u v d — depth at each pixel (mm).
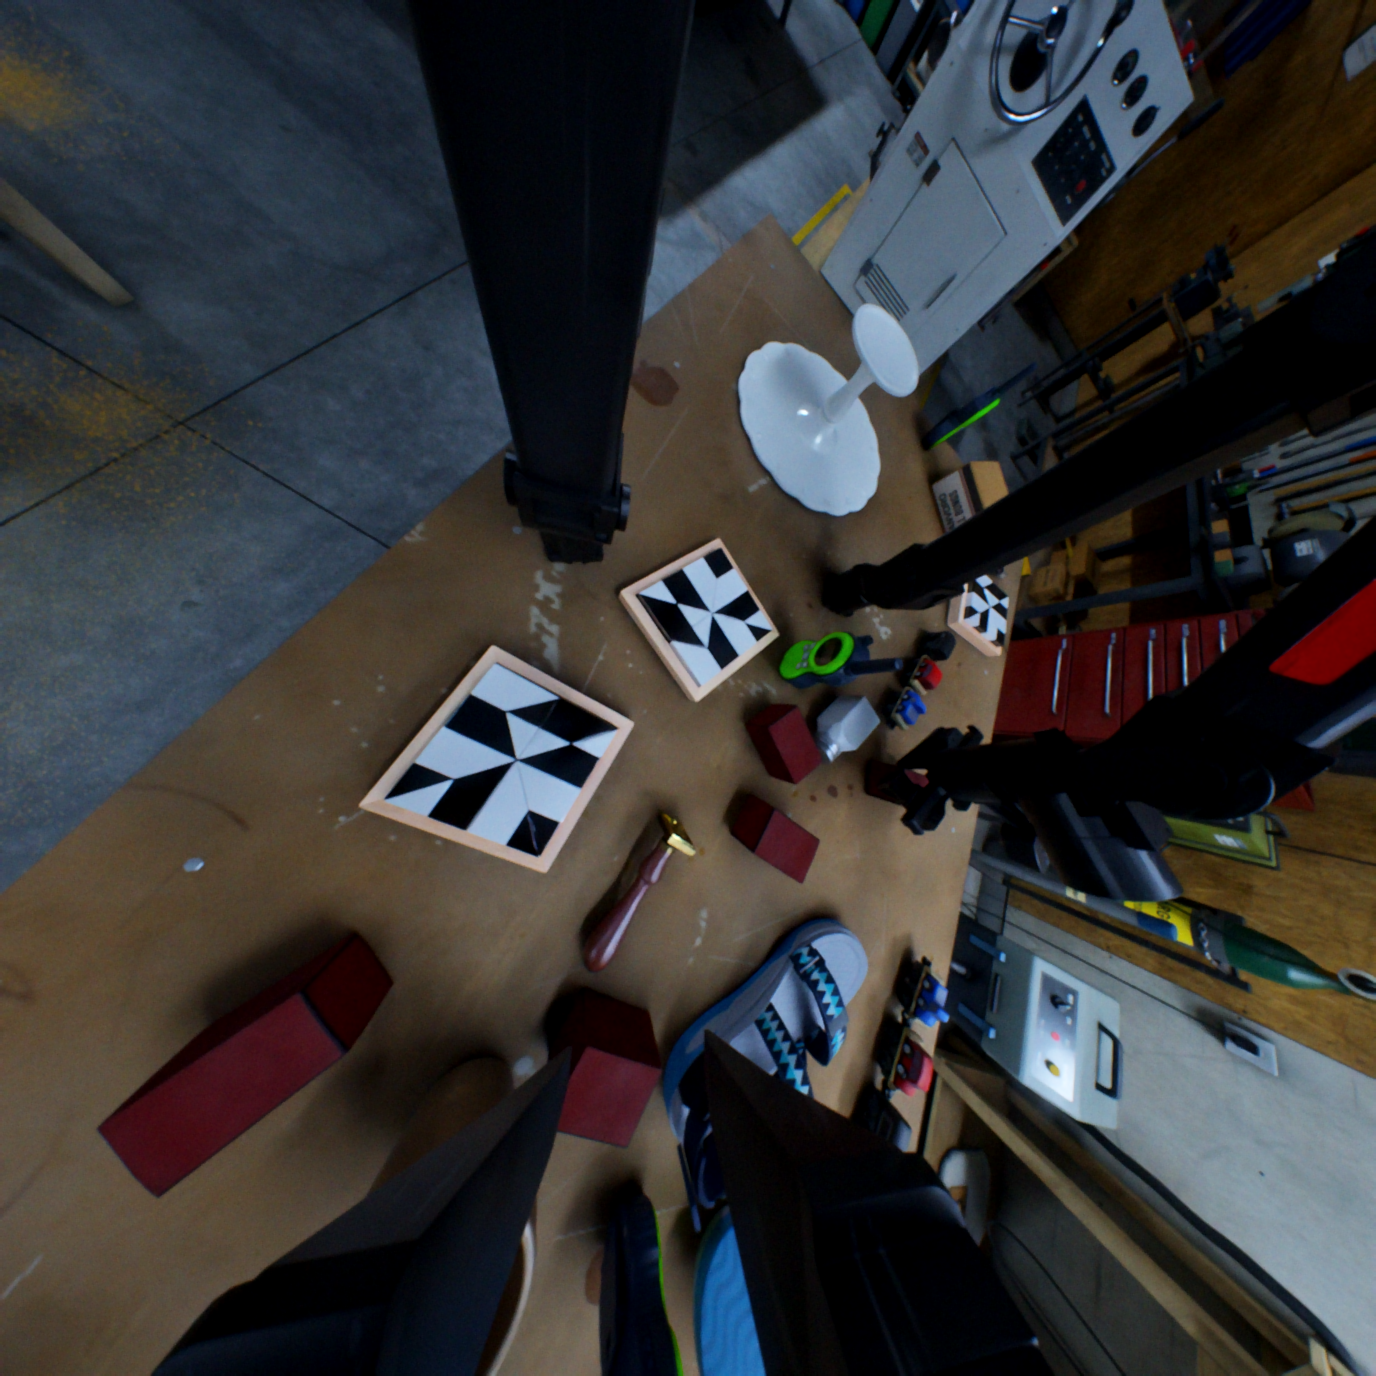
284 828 215
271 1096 168
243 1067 165
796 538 448
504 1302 170
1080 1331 1004
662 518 364
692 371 409
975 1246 52
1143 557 2024
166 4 830
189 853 198
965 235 1313
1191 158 2483
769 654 403
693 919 321
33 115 713
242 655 741
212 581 737
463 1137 69
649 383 380
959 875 503
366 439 889
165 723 683
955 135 1159
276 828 214
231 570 751
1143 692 1351
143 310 745
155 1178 151
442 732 232
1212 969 1105
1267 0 1930
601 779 302
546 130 67
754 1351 241
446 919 244
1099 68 1021
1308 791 1166
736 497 413
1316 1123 915
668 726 336
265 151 877
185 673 703
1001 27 951
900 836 459
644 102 64
